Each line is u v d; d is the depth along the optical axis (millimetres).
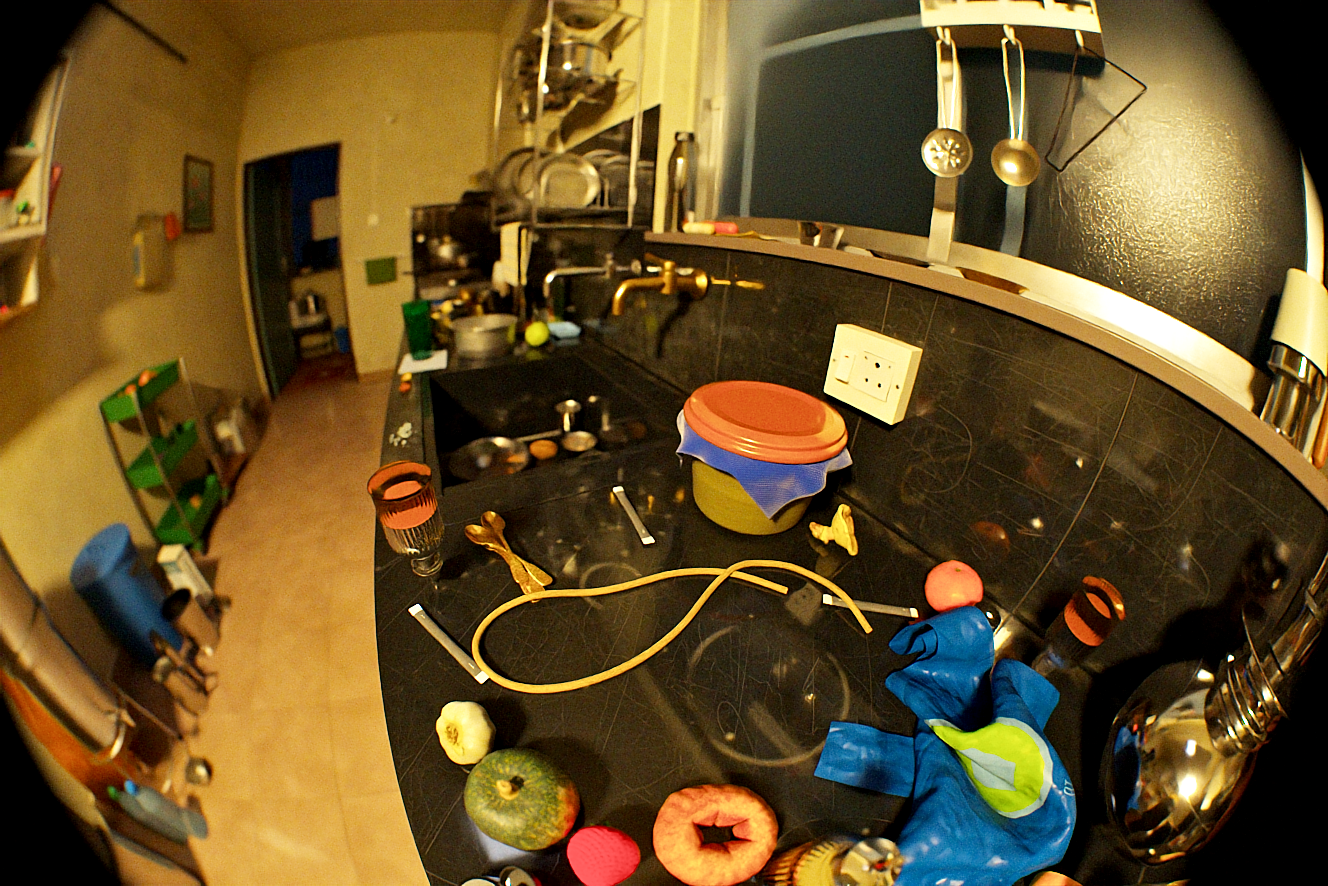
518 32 1576
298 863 270
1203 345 129
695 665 304
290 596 1009
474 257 2045
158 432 956
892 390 416
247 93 1235
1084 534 242
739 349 681
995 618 250
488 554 403
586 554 420
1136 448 188
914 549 433
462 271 1956
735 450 390
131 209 535
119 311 614
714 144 767
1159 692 80
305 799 443
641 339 970
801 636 330
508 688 268
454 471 893
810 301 530
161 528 853
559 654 305
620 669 291
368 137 2056
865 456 498
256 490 1474
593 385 1011
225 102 1021
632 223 903
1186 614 110
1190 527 125
